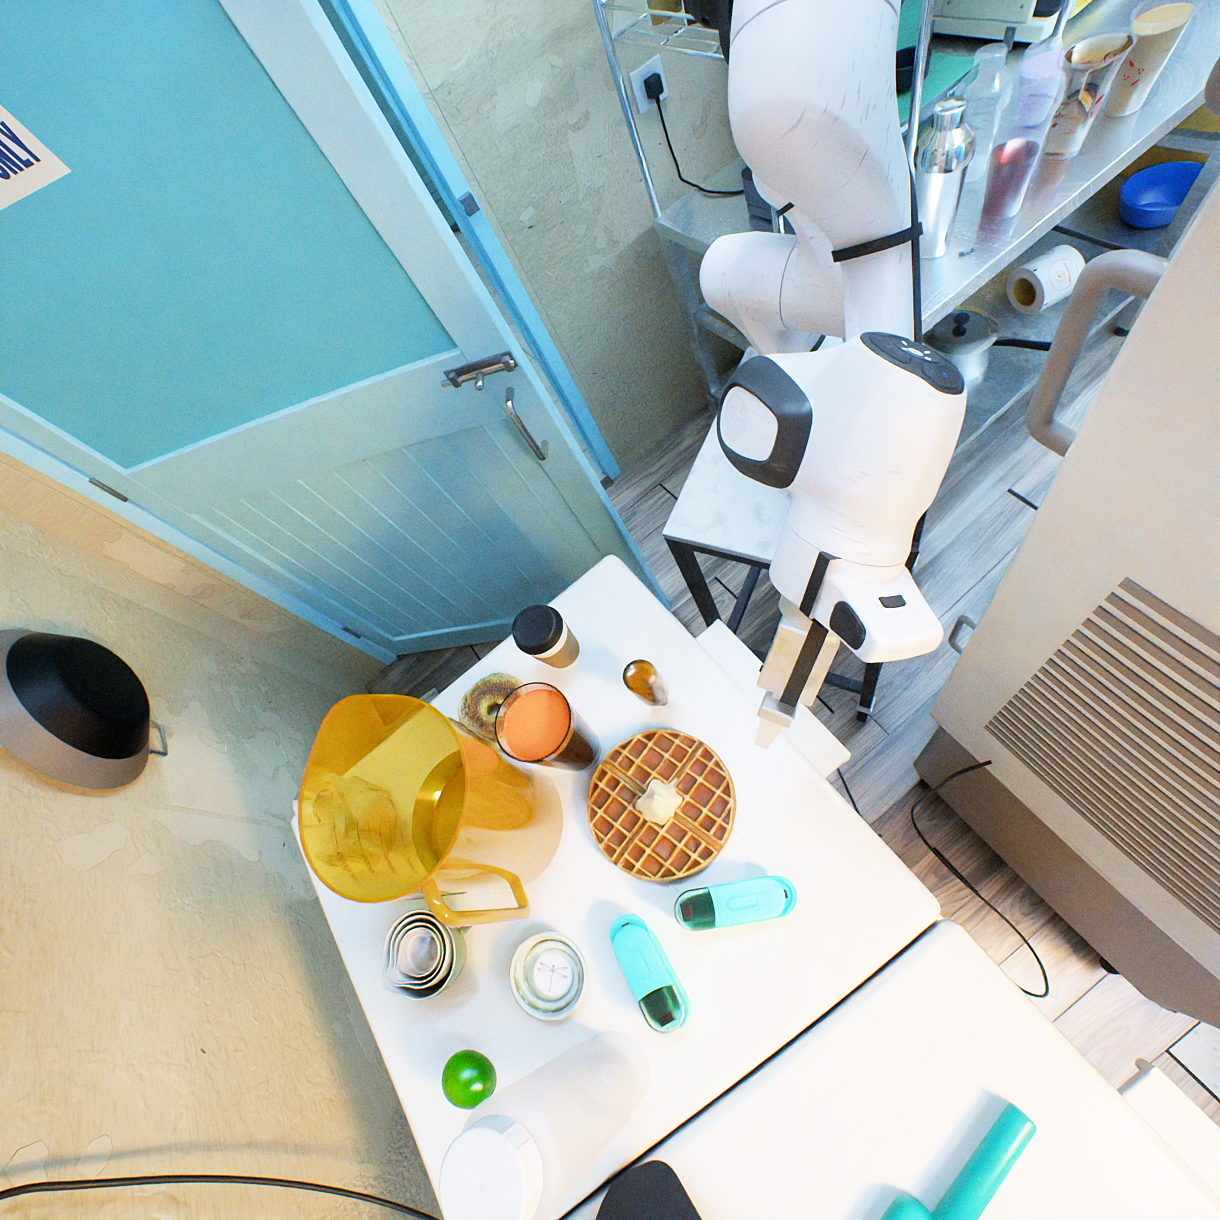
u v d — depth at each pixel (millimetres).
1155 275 267
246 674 1439
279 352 891
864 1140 514
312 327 853
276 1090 747
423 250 741
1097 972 1123
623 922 649
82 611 1072
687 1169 547
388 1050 685
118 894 759
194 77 566
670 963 631
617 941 633
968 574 1550
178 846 900
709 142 1399
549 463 1147
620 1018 625
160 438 1049
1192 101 991
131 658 1107
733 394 433
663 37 1174
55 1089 572
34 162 631
